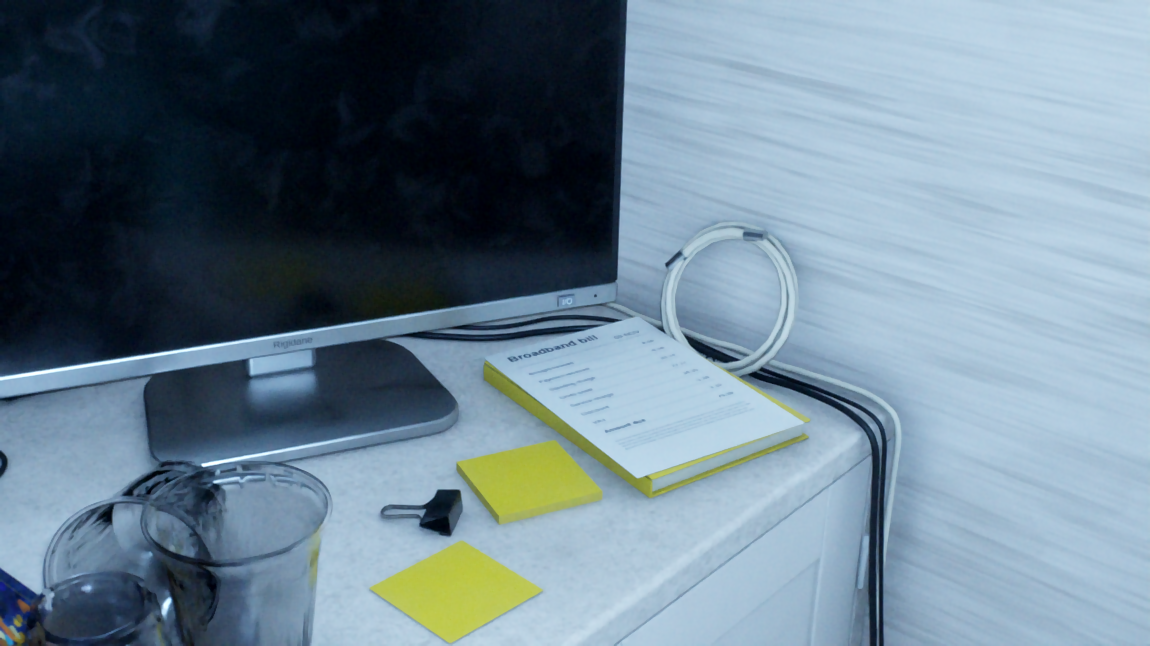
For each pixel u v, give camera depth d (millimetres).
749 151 1149
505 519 975
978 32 995
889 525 1153
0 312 985
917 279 1088
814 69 1087
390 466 1039
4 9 909
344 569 926
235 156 1004
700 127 1172
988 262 1046
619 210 1142
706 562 965
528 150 1089
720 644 1038
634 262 1264
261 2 969
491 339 1220
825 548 1119
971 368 1082
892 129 1061
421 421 1073
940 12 1008
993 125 1010
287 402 1095
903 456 1147
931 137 1043
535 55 1060
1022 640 1130
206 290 1035
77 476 1019
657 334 1201
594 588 913
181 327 1039
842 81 1075
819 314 1156
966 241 1052
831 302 1145
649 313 1272
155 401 1092
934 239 1068
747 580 1032
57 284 992
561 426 1080
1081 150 975
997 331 1059
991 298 1053
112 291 1009
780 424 1071
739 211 1174
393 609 890
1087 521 1061
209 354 1055
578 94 1086
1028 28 972
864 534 1164
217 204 1013
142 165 982
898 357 1121
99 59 943
